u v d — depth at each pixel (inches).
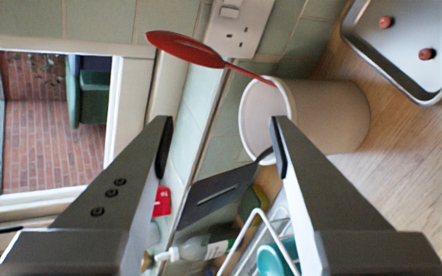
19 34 13.90
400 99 17.13
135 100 25.11
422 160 16.32
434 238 16.04
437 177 15.74
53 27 14.23
